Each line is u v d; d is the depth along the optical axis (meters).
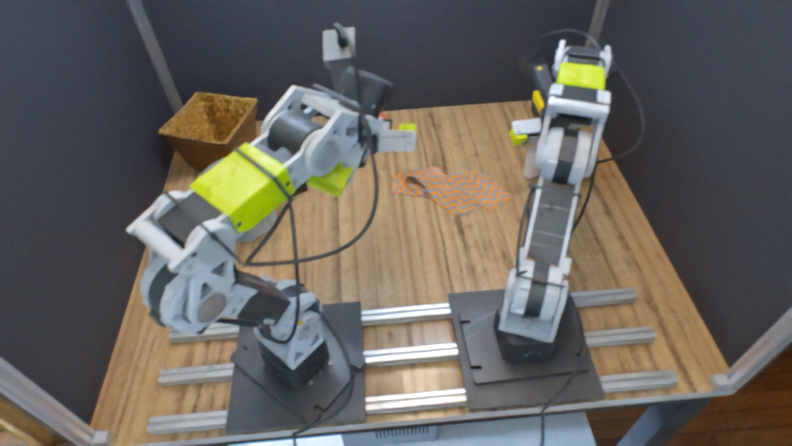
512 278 0.723
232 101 1.142
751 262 0.742
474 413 0.777
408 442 1.370
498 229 1.018
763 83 0.692
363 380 0.790
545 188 0.736
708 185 0.824
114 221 0.904
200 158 1.105
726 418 1.615
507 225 1.025
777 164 0.679
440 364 0.832
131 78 1.014
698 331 0.856
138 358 0.856
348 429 0.784
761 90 0.696
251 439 0.809
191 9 1.061
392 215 1.053
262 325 0.700
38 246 0.698
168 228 0.494
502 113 1.268
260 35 1.115
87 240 0.816
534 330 0.754
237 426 0.749
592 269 0.947
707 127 0.814
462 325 0.838
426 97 1.268
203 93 1.150
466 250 0.986
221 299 0.533
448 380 0.813
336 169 0.605
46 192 0.724
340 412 0.758
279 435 0.779
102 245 0.859
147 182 1.048
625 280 0.928
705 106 0.815
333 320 0.862
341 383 0.778
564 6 1.121
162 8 1.055
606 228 1.011
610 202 1.057
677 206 0.913
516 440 1.365
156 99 1.125
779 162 0.676
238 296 0.573
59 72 0.778
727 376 0.785
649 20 0.954
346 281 0.947
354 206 1.073
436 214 1.051
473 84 1.251
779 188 0.679
